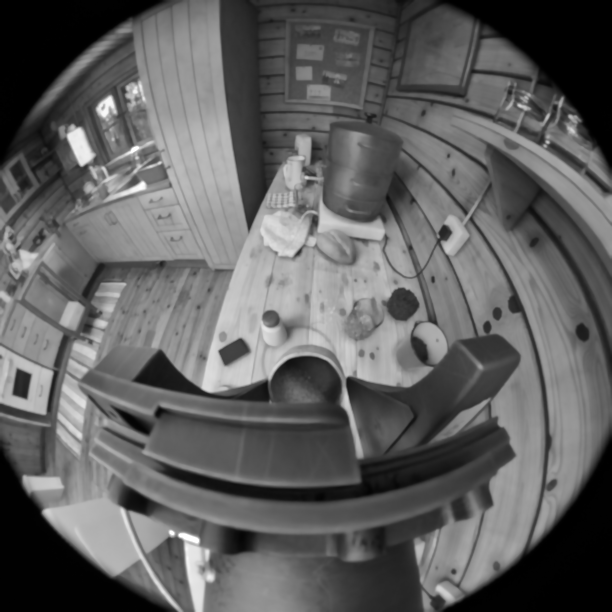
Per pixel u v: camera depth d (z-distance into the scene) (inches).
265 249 25.13
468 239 14.30
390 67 19.06
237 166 31.28
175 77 12.28
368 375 17.22
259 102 30.88
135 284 59.05
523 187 5.63
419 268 24.68
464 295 15.69
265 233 24.84
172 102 16.53
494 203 10.04
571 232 3.32
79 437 25.60
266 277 22.69
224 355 17.28
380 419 2.79
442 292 18.99
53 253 31.76
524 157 2.82
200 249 52.44
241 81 19.51
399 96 21.46
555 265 5.07
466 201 13.71
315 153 44.94
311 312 20.52
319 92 28.60
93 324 48.31
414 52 9.94
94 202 34.25
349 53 17.92
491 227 10.98
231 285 21.93
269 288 21.89
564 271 4.36
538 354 6.32
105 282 59.00
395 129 26.86
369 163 16.89
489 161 5.68
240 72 17.56
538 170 2.41
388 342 19.02
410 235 26.87
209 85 15.56
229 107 20.43
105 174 39.66
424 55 8.64
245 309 20.38
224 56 11.45
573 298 3.73
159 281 60.04
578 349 3.04
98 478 20.65
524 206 6.64
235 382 16.40
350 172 18.55
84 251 49.04
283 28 12.38
